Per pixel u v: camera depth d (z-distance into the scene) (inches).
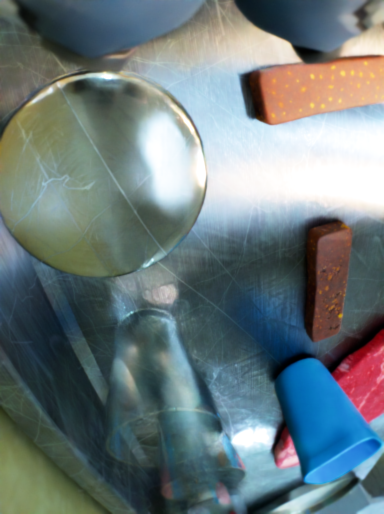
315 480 8.59
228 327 9.52
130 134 3.61
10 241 5.99
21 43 5.07
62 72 5.54
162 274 8.17
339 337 11.02
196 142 3.89
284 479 17.98
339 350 11.44
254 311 9.42
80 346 8.62
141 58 5.71
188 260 8.12
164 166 3.89
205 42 5.76
